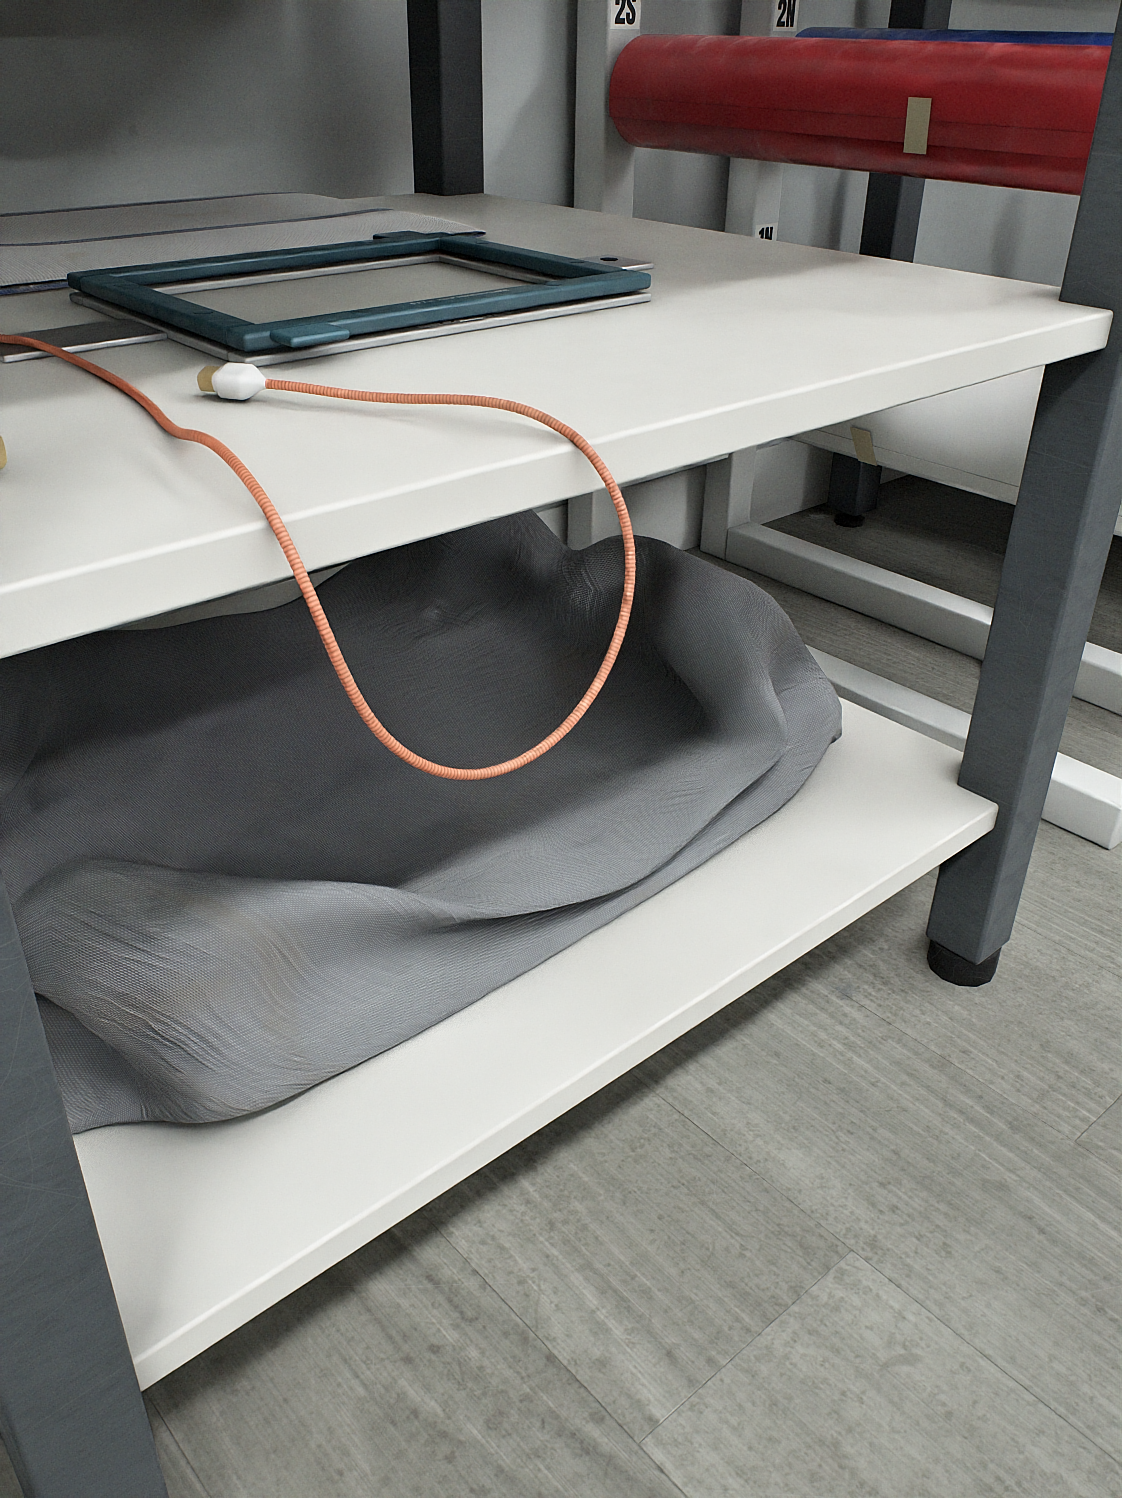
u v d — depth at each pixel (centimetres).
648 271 65.8
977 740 72.4
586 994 58.1
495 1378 56.3
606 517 126.5
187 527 32.0
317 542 33.8
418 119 91.8
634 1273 61.2
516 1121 51.7
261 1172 48.9
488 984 58.2
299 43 92.8
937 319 56.1
